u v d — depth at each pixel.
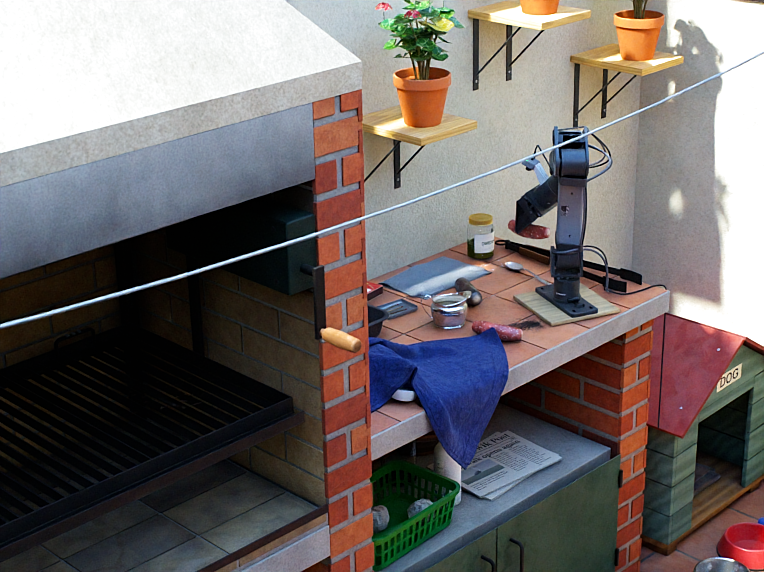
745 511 4.320
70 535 2.773
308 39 2.507
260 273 2.650
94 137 2.211
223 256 2.717
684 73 4.310
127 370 2.920
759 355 4.197
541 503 3.558
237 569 2.695
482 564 3.445
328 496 2.820
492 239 3.876
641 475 3.878
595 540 3.788
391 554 3.338
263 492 2.906
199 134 2.355
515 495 3.576
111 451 2.581
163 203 2.340
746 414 4.398
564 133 3.471
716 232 4.392
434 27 3.387
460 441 3.184
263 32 2.449
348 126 2.595
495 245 3.991
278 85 2.449
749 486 4.372
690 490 4.087
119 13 2.277
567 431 3.876
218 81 2.370
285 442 2.878
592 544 3.782
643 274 4.640
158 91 2.293
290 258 2.583
